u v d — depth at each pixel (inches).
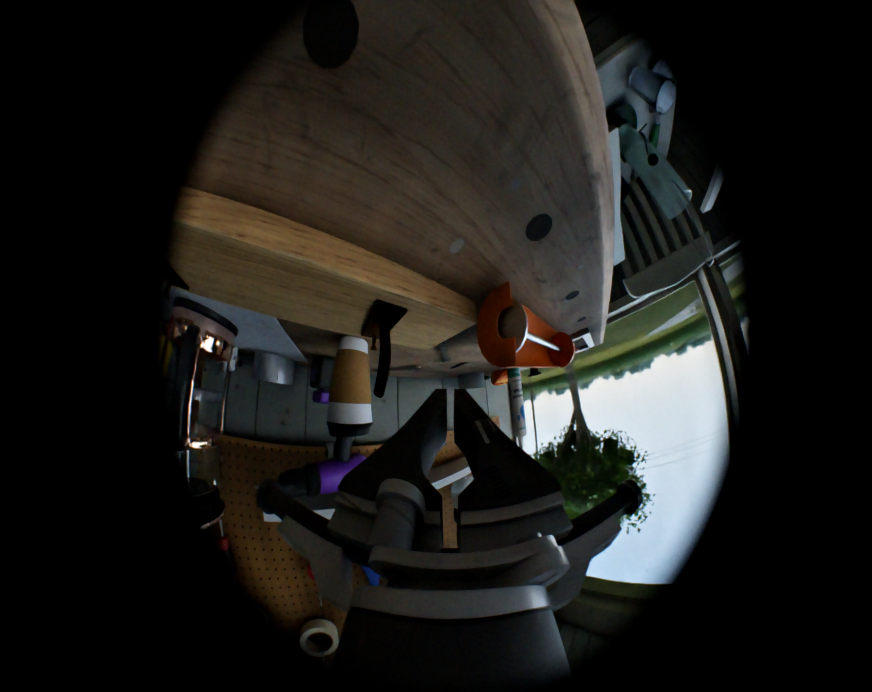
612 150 6.53
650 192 11.01
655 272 12.41
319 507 8.00
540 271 4.72
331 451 9.53
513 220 3.14
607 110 7.59
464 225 3.23
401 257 3.81
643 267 13.91
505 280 5.07
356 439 15.29
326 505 8.58
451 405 25.75
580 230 3.18
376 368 15.54
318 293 3.17
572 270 4.66
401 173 2.16
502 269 4.59
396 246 3.49
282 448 9.09
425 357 12.91
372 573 8.96
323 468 8.26
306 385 13.12
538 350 9.59
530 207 2.82
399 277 3.86
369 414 7.14
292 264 2.23
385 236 3.19
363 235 3.04
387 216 2.80
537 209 2.87
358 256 3.16
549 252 3.94
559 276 4.96
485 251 3.94
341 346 7.17
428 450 3.08
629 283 15.83
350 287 3.25
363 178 2.07
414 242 3.48
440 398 4.14
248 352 8.38
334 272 2.75
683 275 8.84
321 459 11.48
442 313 4.89
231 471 4.53
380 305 3.90
